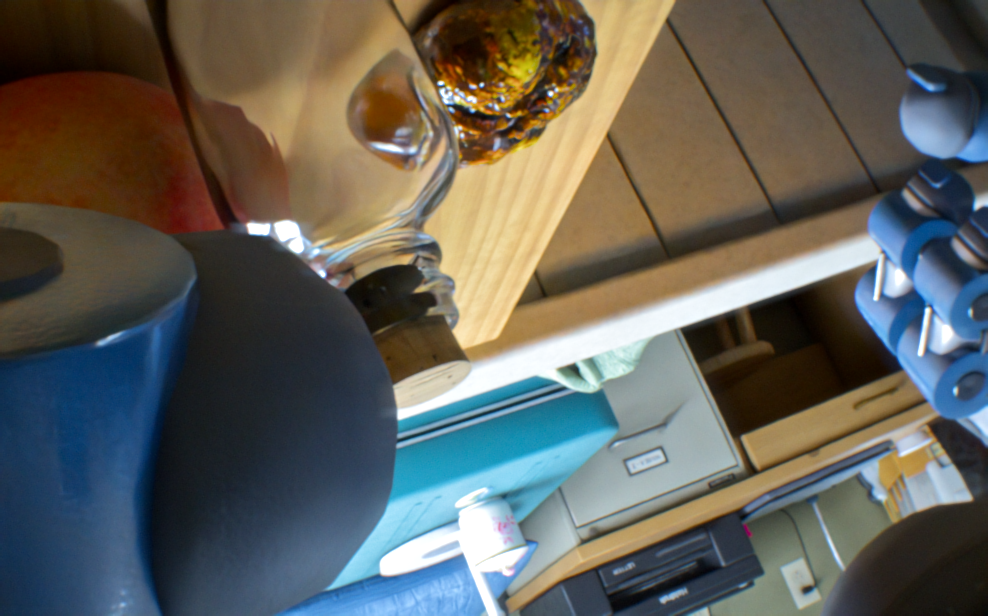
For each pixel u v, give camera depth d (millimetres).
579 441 1224
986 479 2240
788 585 2605
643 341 873
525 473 1276
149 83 215
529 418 1218
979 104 261
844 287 2687
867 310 324
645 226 598
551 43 237
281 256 56
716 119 635
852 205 604
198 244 55
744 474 2081
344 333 54
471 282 426
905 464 2579
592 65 254
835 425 2139
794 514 2688
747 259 577
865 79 668
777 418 2734
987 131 262
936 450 2607
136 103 203
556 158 353
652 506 2030
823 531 2679
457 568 1723
